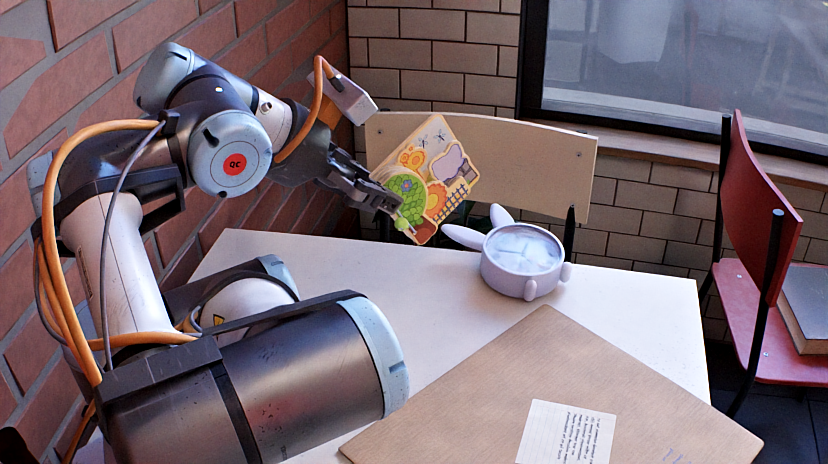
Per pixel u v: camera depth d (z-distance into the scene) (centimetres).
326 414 38.7
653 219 173.6
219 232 108.2
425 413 77.0
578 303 92.1
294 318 41.2
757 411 177.6
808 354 127.3
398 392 41.0
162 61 49.4
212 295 54.5
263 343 38.5
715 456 73.3
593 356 84.3
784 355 127.5
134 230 42.5
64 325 35.7
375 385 39.8
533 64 160.8
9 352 61.0
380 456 72.4
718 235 143.9
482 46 150.6
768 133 306.9
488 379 81.0
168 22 80.5
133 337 36.2
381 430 75.0
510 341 85.8
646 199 170.2
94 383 33.7
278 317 40.5
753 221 112.7
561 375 81.8
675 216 171.9
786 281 137.3
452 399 78.6
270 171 60.9
